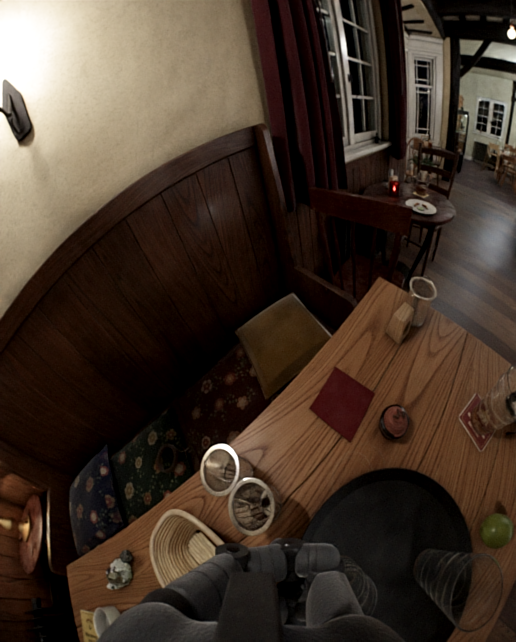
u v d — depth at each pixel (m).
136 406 0.754
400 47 0.646
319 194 0.681
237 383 0.797
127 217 0.477
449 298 1.231
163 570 0.199
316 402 0.422
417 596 0.120
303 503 0.300
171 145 0.496
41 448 0.445
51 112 0.213
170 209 0.556
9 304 0.296
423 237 1.804
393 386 0.386
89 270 0.452
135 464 0.642
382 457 0.306
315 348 0.716
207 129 0.539
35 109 0.174
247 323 0.881
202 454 0.651
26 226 0.284
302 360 0.706
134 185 0.445
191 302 0.754
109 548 0.257
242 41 0.424
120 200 0.436
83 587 0.167
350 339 0.500
